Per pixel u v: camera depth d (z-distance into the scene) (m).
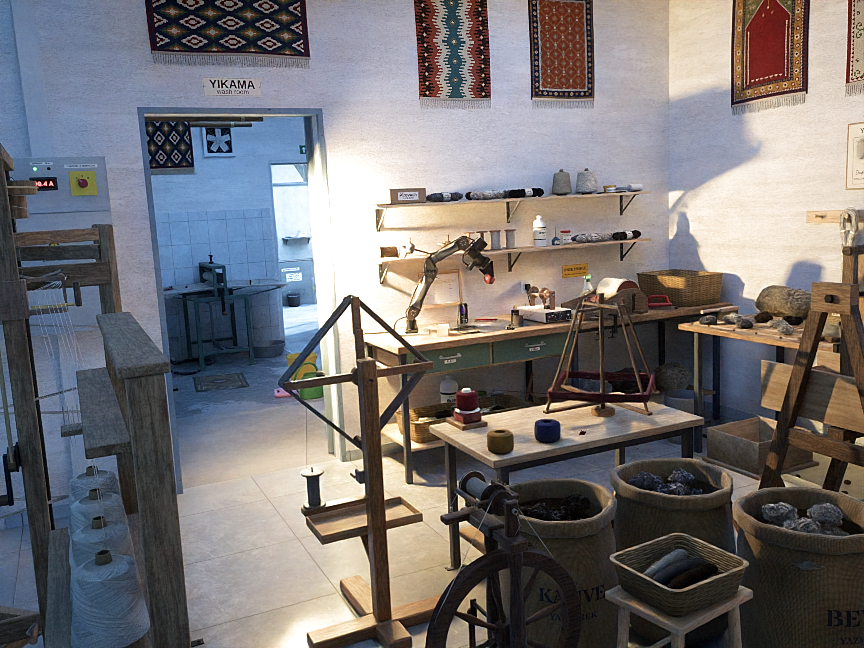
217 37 4.242
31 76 3.872
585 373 3.553
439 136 4.859
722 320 4.644
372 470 2.793
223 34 4.253
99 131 4.059
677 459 2.938
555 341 4.691
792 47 4.611
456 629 2.884
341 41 4.534
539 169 5.187
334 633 2.817
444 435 3.194
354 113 4.614
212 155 8.497
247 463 4.915
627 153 5.470
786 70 4.663
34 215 3.849
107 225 2.350
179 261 8.518
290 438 5.403
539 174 5.192
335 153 4.594
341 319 4.726
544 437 2.993
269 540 3.748
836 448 2.731
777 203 4.830
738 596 2.165
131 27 4.068
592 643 2.481
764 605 2.358
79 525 1.678
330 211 4.621
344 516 3.042
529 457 2.895
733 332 4.228
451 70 4.836
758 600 2.374
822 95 4.481
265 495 4.343
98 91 4.037
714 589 2.106
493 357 4.525
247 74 4.335
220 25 4.242
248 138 8.685
